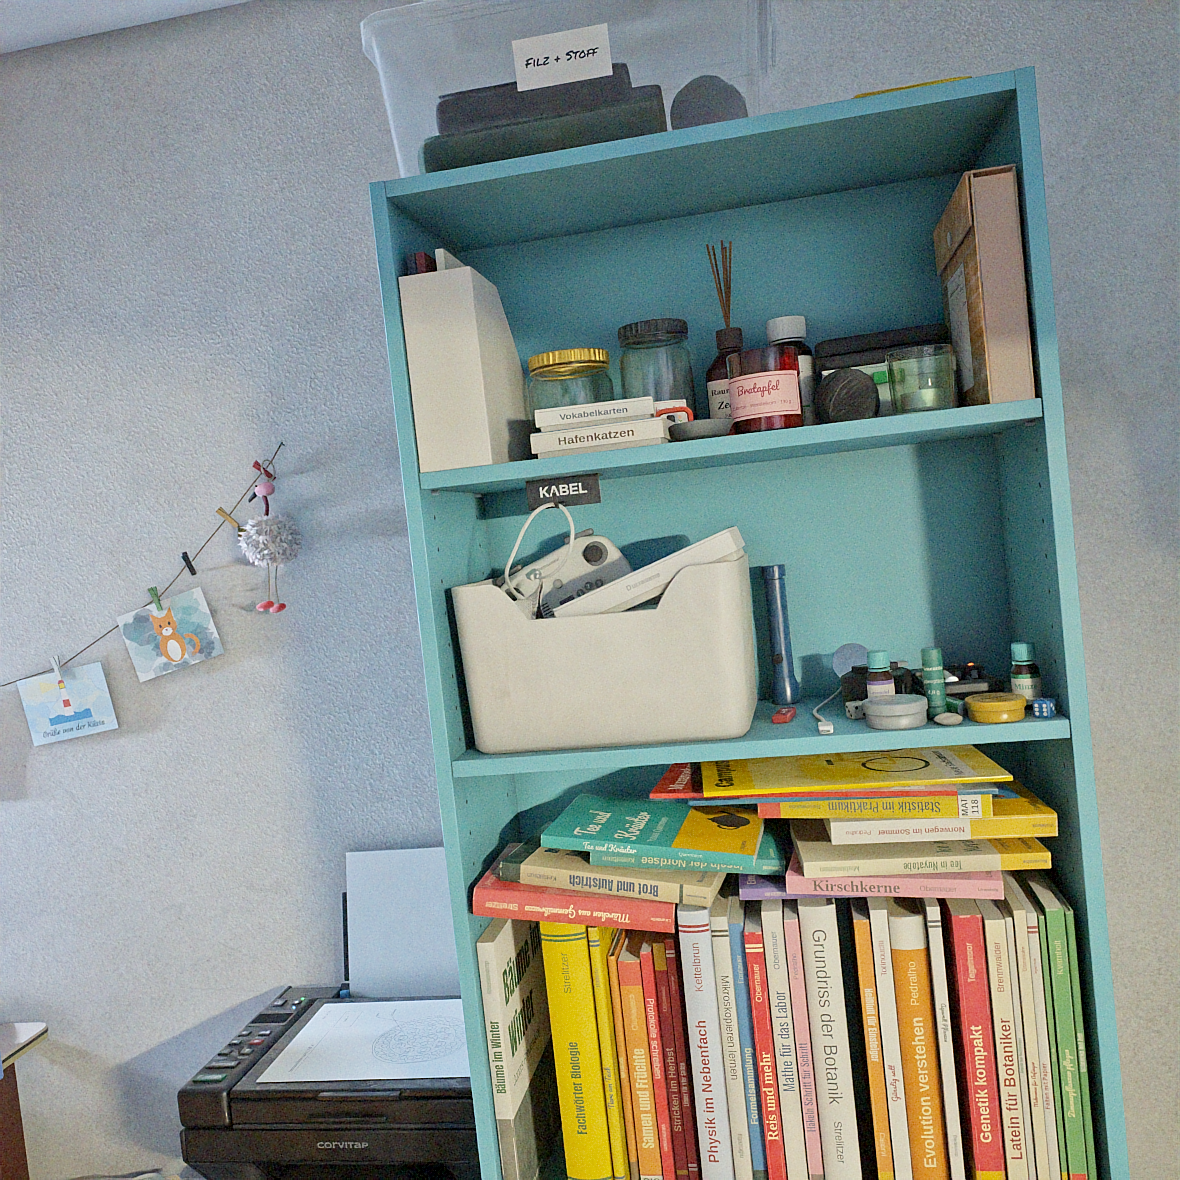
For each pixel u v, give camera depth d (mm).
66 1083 1718
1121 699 1396
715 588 999
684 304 1201
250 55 1553
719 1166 1013
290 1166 1345
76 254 1622
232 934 1649
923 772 1009
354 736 1592
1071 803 969
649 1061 1076
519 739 1053
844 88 1409
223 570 1612
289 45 1541
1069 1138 974
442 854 1555
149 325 1608
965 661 1172
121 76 1590
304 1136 1267
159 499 1624
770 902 1033
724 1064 1023
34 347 1645
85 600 1657
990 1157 991
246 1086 1287
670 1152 1073
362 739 1590
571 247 1220
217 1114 1286
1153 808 1398
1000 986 974
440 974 1530
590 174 1021
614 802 1193
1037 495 983
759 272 1184
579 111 1041
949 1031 983
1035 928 971
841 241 1167
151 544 1631
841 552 1188
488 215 1115
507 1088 1072
